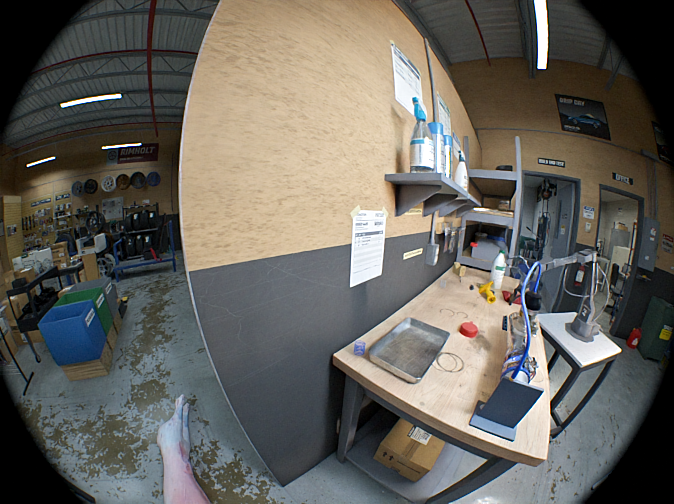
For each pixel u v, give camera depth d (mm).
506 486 306
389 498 485
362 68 414
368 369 475
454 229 984
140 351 1258
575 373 322
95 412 445
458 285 1043
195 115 212
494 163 2234
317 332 493
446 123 941
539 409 219
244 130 274
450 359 481
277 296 389
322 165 402
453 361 471
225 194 281
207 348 297
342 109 403
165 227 4906
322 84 349
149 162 4066
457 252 1571
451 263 1454
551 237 2718
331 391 605
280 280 388
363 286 595
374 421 857
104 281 1388
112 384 766
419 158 510
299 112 333
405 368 466
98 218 2347
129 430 517
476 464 543
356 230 518
